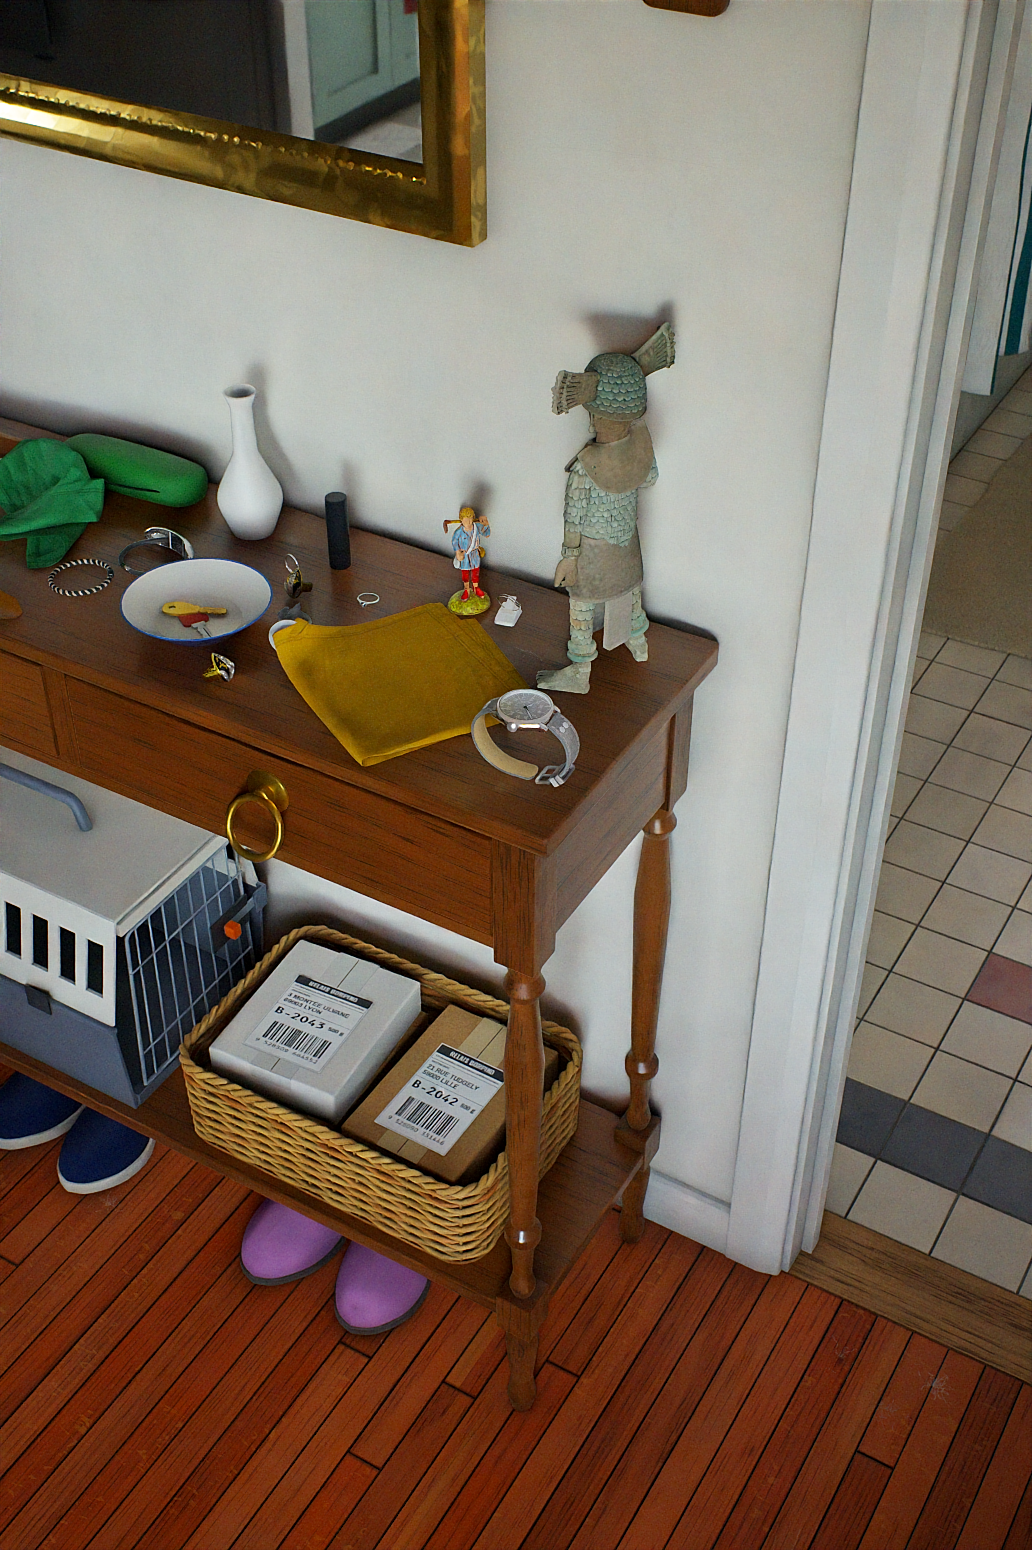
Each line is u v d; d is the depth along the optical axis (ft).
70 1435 6.040
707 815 5.526
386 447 5.389
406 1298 6.337
